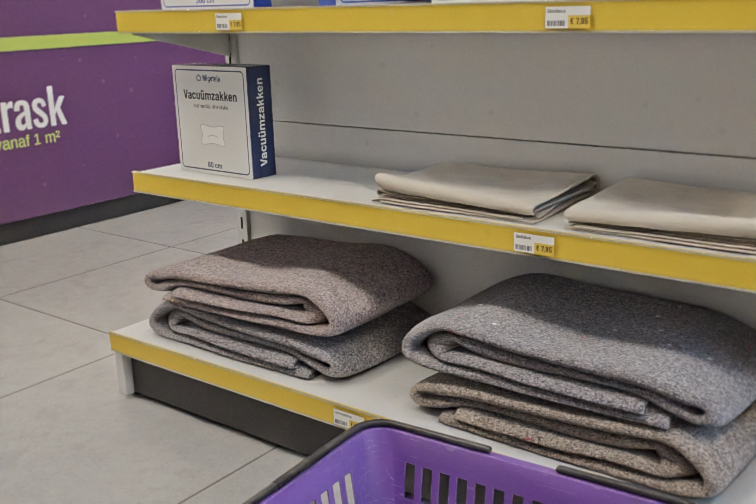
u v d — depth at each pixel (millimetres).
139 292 2412
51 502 1401
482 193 1300
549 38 1423
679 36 1299
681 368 1139
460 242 1286
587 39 1385
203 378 1575
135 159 3251
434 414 1346
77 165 3062
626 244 1132
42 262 2724
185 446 1565
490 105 1516
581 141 1431
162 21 1560
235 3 1535
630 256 1132
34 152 2925
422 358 1315
